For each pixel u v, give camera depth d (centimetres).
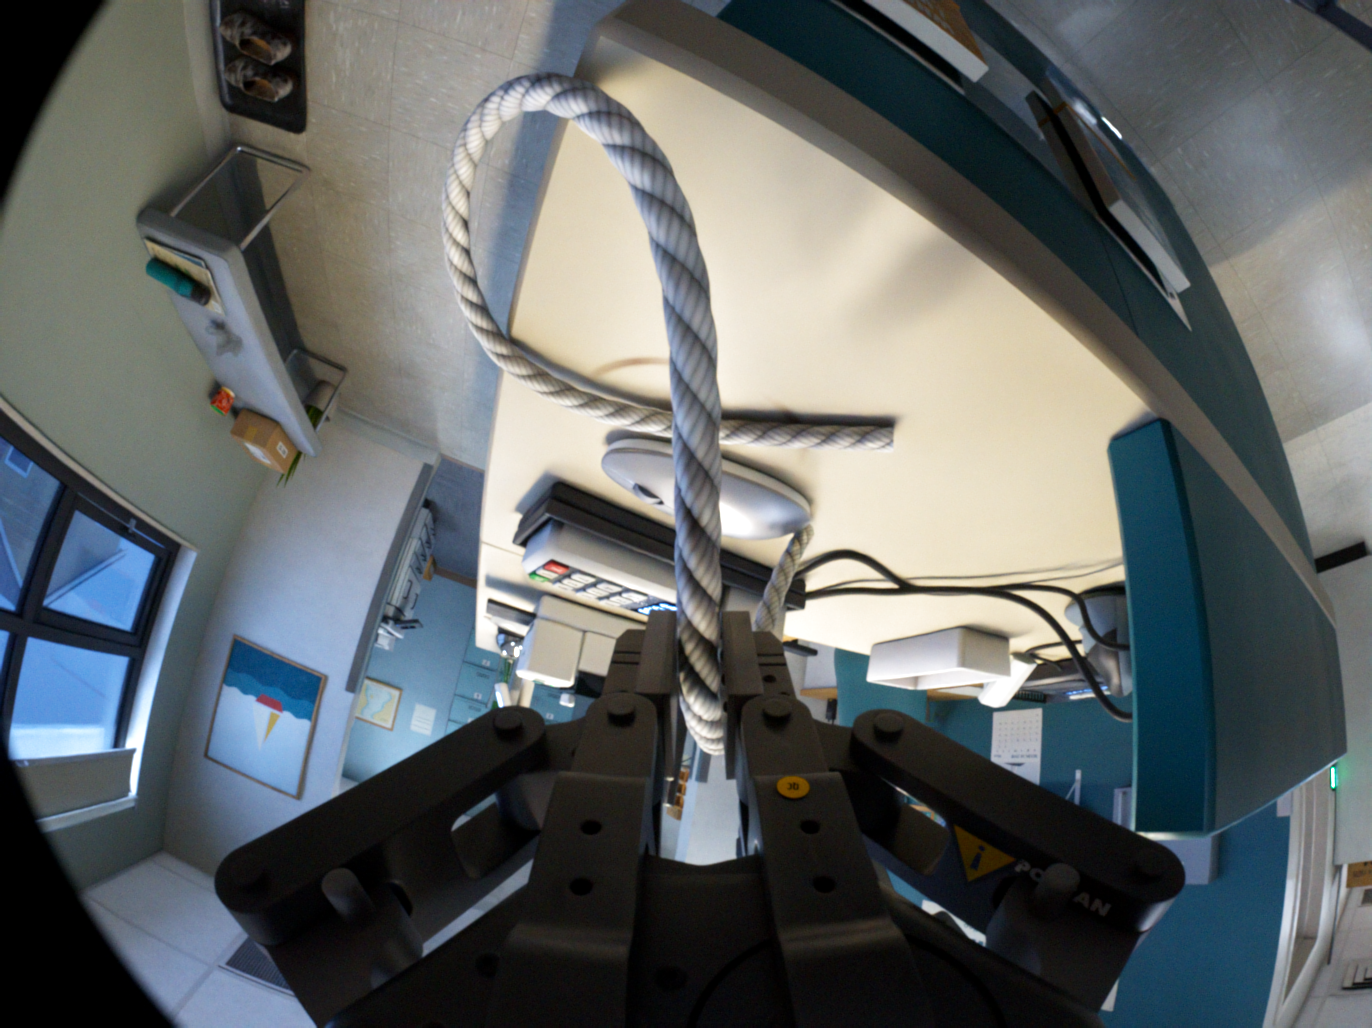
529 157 107.5
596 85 10.5
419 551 320.0
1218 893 109.4
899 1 19.9
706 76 10.4
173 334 101.3
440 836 5.6
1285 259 92.9
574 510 30.3
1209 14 55.6
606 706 8.3
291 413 148.0
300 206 116.7
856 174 12.1
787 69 11.9
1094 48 69.9
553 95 9.9
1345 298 94.0
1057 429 19.8
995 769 7.4
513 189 115.8
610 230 14.5
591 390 21.9
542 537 31.6
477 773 6.4
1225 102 68.7
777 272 15.4
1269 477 36.4
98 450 76.5
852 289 15.5
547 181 13.2
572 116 10.0
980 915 6.4
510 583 58.5
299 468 208.5
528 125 99.8
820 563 34.5
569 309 17.7
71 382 60.1
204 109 73.0
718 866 5.7
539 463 28.8
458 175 13.9
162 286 88.4
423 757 6.4
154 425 103.0
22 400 42.8
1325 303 98.1
